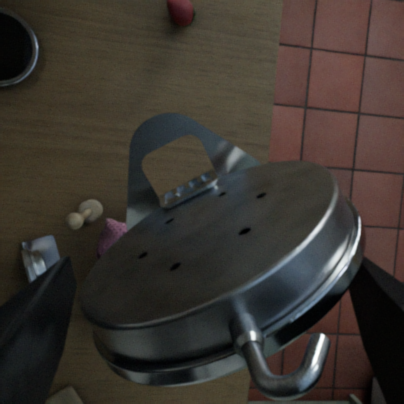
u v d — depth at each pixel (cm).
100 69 38.0
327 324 141.6
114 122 38.5
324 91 136.0
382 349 8.4
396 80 139.9
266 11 40.2
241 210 10.1
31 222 37.9
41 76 37.2
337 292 7.7
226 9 39.6
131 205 14.3
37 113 37.3
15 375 7.2
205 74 39.6
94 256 39.0
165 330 7.3
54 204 38.1
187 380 7.5
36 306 7.7
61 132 37.8
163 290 8.2
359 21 136.3
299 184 9.9
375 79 138.6
